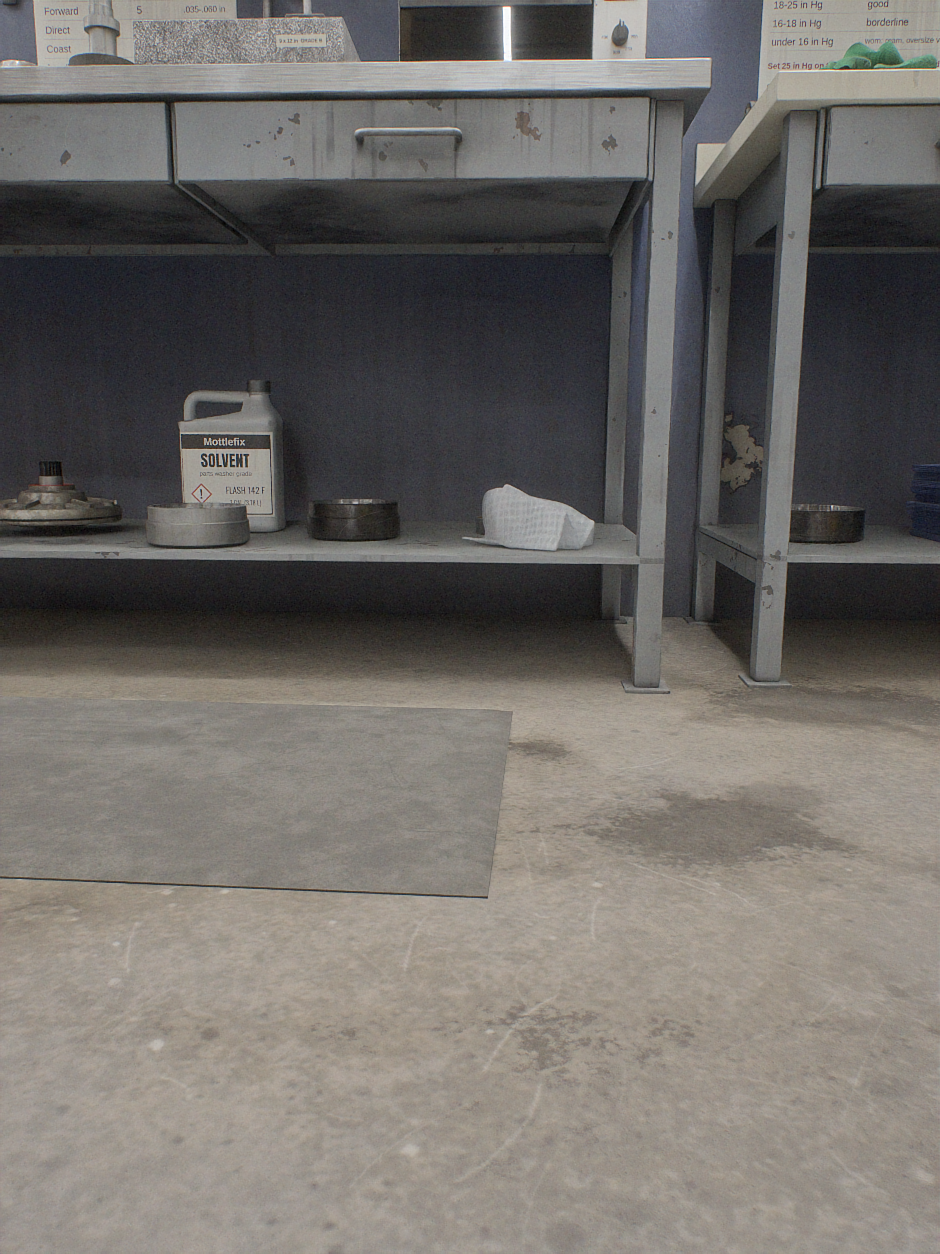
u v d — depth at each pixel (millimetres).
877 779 1168
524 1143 561
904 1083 615
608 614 2157
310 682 1618
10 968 743
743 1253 486
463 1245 490
